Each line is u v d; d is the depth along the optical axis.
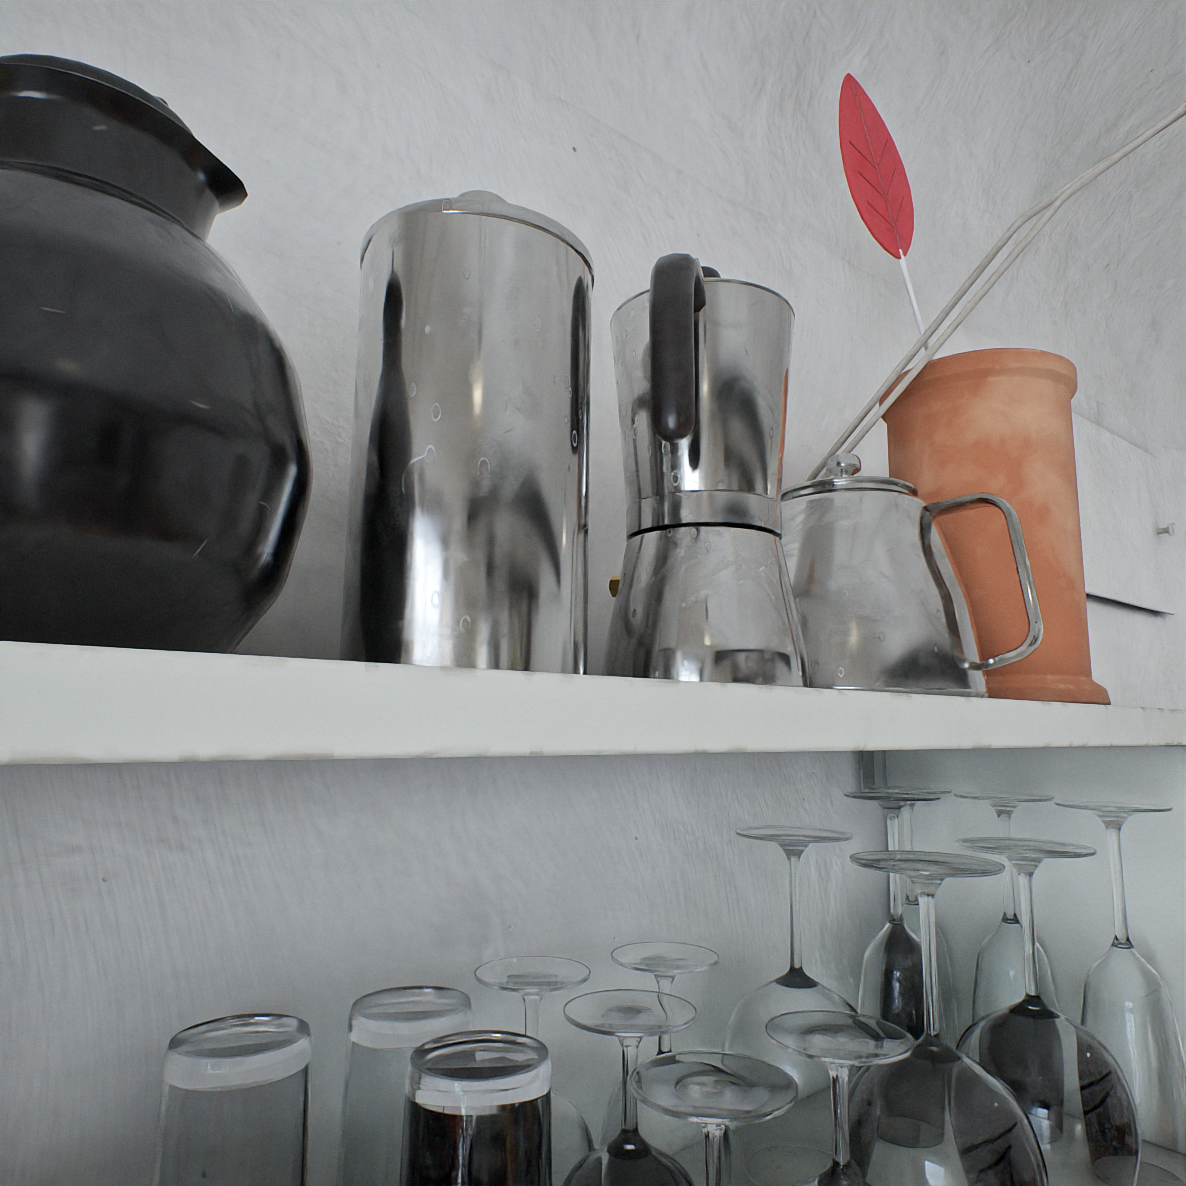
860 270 0.811
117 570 0.220
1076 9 0.812
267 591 0.271
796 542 0.485
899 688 0.440
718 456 0.394
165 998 0.377
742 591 0.381
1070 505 0.581
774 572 0.395
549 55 0.581
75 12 0.398
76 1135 0.351
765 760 0.648
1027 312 1.021
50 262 0.214
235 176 0.296
